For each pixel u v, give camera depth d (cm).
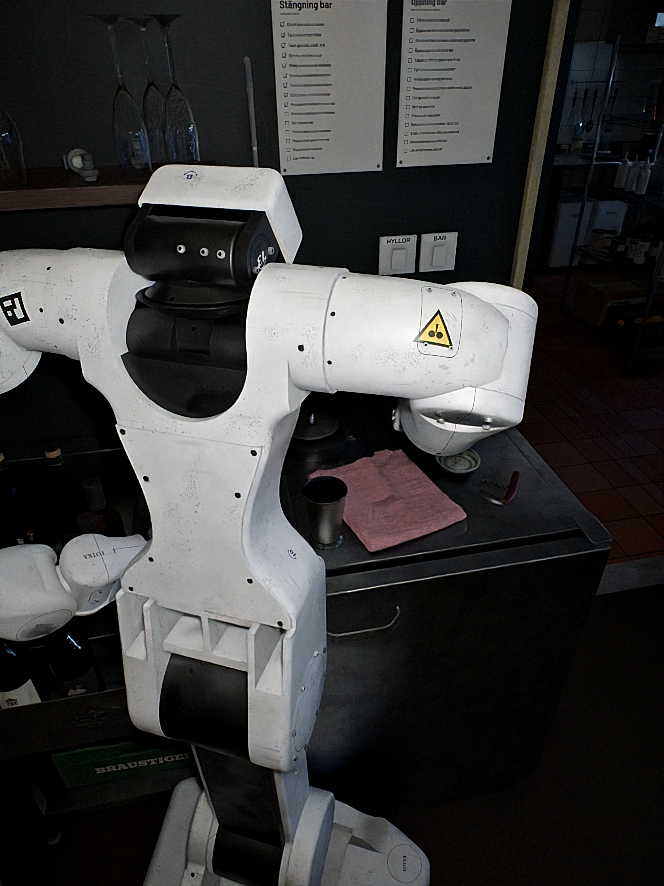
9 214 113.0
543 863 146.3
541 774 164.1
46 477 136.2
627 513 254.6
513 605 112.3
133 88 106.2
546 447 297.1
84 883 143.9
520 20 112.6
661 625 205.6
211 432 51.1
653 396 338.8
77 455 134.8
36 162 109.3
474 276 139.3
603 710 179.6
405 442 136.7
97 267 49.6
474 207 130.4
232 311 48.5
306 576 62.3
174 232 47.3
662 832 151.7
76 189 93.6
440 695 124.0
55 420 137.6
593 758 167.6
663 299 466.9
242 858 89.8
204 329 50.4
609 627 205.2
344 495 102.4
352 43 109.0
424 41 111.1
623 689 185.4
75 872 145.8
